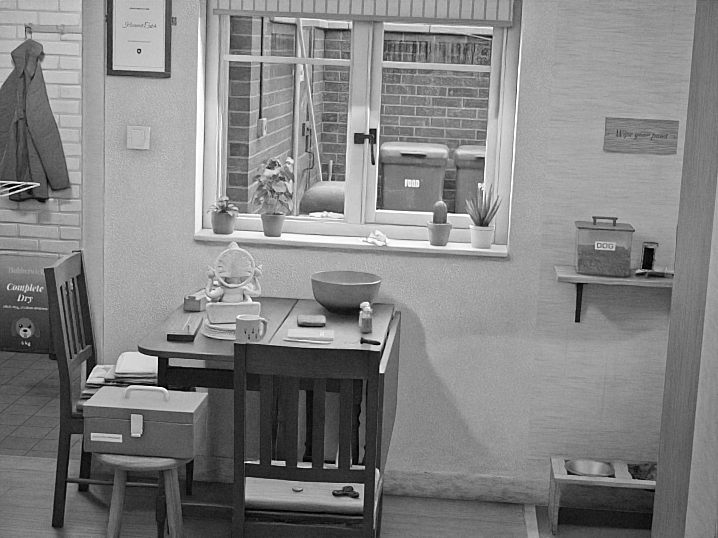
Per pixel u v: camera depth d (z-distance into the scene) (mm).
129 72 4611
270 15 4624
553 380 4686
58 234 6682
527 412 4716
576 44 4470
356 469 3373
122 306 4785
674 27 4430
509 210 4720
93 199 4703
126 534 4309
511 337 4672
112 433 3548
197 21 4575
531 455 4743
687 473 1644
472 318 4673
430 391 4735
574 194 4562
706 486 1223
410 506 4684
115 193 4712
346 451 3355
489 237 4630
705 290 1593
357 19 4599
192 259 4729
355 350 3267
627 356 4646
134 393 3675
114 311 4791
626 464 4585
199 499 4664
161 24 4581
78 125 6569
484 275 4642
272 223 4681
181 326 4068
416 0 4574
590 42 4465
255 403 4804
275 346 3273
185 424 3524
